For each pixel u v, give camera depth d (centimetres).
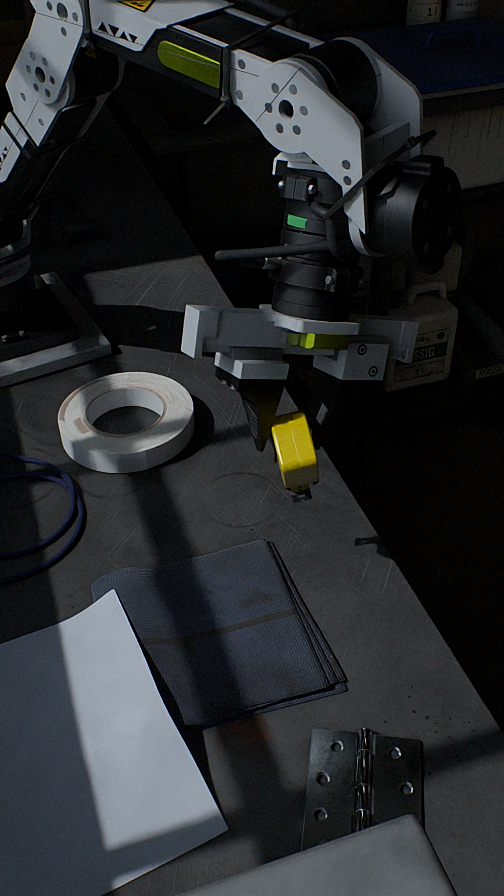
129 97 173.5
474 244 254.0
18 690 64.5
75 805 57.5
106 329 103.0
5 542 76.4
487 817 56.3
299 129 54.2
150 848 55.2
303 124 53.7
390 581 71.9
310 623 68.3
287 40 57.6
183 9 59.4
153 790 57.9
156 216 126.4
